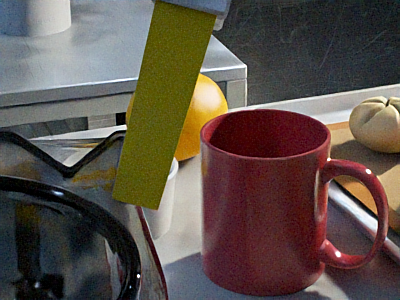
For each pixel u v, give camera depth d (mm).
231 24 2358
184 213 715
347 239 678
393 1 2496
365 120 780
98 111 1043
